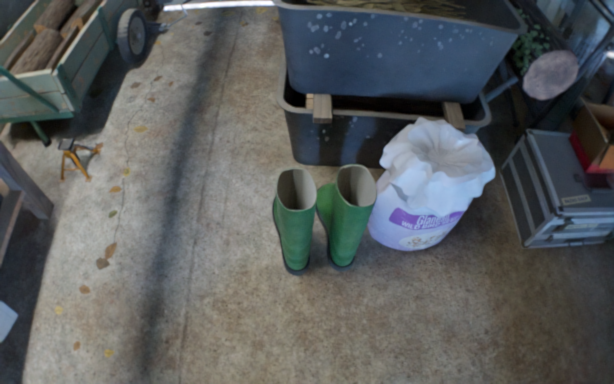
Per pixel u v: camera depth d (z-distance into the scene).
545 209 1.032
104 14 1.285
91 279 1.060
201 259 1.119
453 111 1.035
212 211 1.207
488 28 0.775
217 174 1.282
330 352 0.991
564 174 1.036
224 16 1.807
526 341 1.001
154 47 1.667
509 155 1.382
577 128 1.056
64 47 1.161
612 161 0.950
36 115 1.177
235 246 1.147
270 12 1.830
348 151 1.222
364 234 1.183
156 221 1.179
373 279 1.107
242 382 0.937
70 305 1.009
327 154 1.242
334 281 1.100
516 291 1.088
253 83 1.525
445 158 0.929
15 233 1.122
